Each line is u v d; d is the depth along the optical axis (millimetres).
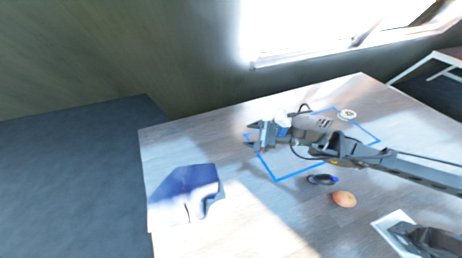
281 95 1031
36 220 1195
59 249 1079
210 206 604
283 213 584
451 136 798
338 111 927
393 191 629
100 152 1579
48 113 1959
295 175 678
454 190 216
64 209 1242
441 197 612
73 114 1941
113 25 520
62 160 1526
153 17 534
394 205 596
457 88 2158
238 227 558
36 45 1279
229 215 583
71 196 1306
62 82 1651
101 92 1933
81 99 1938
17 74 1441
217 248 520
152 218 575
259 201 613
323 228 552
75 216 1209
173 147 781
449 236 398
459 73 2395
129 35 564
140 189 1334
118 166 1476
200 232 550
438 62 1943
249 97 1279
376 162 249
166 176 684
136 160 1514
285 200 613
